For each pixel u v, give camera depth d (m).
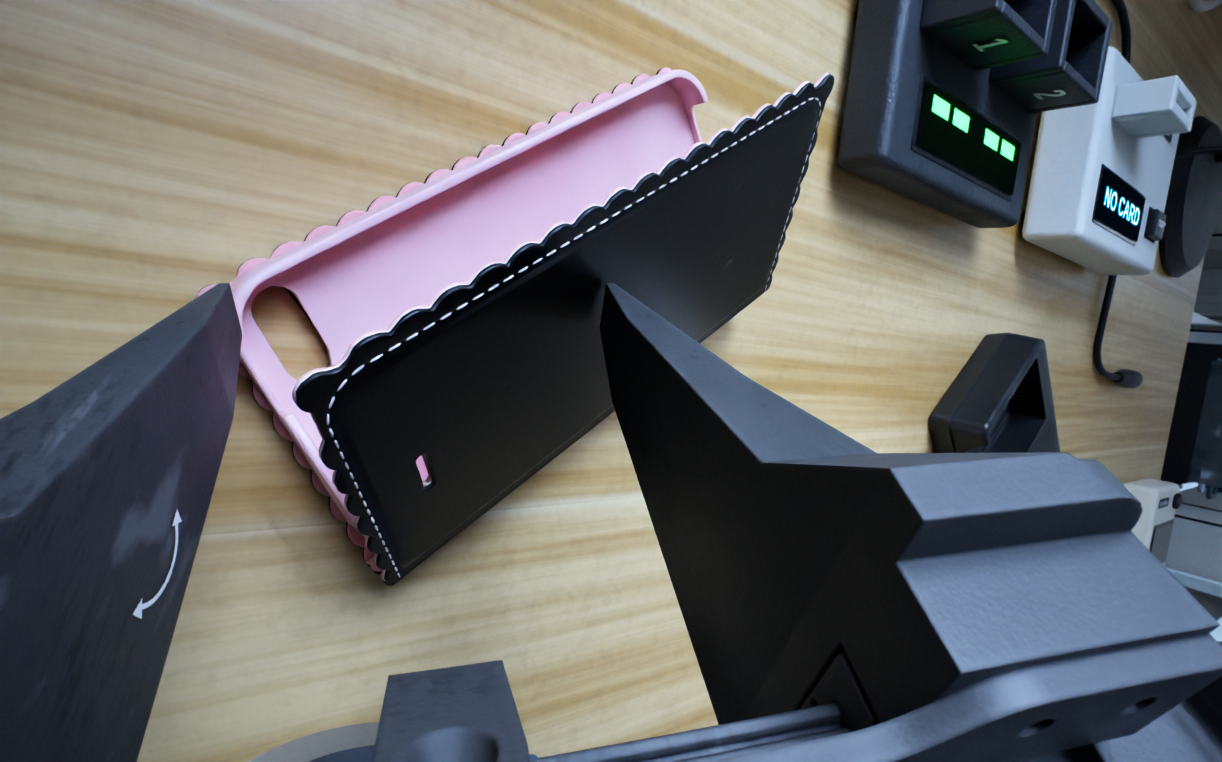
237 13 0.120
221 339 0.105
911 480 0.062
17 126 0.104
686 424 0.099
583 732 0.198
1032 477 0.065
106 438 0.075
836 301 0.246
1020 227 0.335
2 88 0.103
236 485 0.130
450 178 0.136
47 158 0.107
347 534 0.144
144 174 0.115
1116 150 0.320
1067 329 0.396
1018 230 0.334
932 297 0.289
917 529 0.059
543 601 0.181
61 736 0.071
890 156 0.216
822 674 0.076
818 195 0.230
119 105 0.111
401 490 0.119
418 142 0.143
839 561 0.071
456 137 0.148
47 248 0.108
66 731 0.071
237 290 0.116
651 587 0.207
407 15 0.138
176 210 0.118
